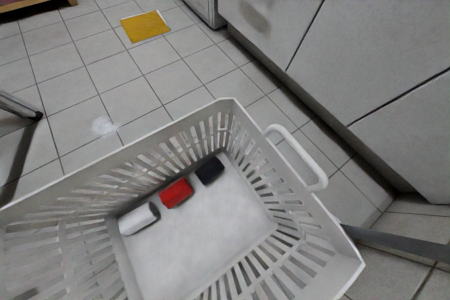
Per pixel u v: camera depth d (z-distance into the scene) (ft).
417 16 0.768
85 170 0.680
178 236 1.268
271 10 1.394
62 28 2.271
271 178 0.915
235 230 1.299
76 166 1.479
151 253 1.216
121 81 1.912
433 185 1.082
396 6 0.805
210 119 1.737
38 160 1.490
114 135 1.621
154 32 2.289
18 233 1.250
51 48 2.100
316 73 1.357
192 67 2.047
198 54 2.149
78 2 2.544
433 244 0.696
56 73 1.928
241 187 1.440
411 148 1.074
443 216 1.036
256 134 0.814
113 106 1.763
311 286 0.606
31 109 1.582
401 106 1.000
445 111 0.856
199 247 1.243
